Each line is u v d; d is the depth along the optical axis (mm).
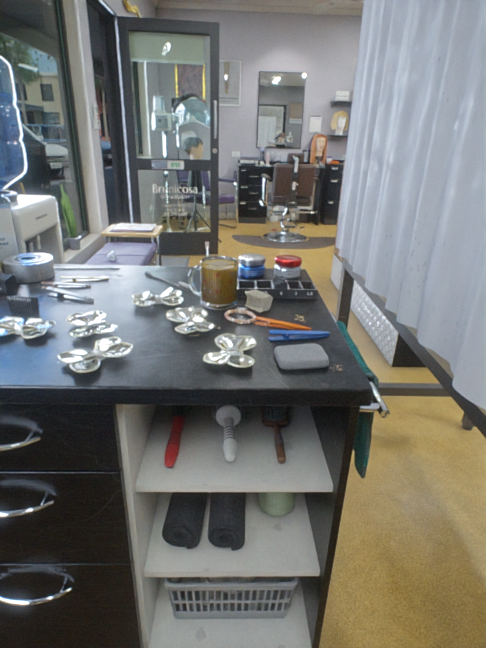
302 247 4906
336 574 1260
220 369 669
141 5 4559
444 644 1093
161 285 1028
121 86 3806
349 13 5452
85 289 987
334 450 793
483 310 640
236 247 4867
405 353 2380
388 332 2462
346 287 1613
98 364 653
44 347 720
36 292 960
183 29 3652
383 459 1717
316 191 6227
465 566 1295
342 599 1192
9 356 688
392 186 1022
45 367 660
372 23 1200
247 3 5314
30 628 878
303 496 1080
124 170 4097
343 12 5442
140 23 3595
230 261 918
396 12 1033
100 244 3223
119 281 1046
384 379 2288
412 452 1760
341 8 5395
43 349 713
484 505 1514
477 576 1266
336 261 3667
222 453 869
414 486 1588
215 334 785
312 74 5738
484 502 1527
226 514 927
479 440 1843
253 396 627
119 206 4256
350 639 1097
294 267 1083
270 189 6341
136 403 627
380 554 1324
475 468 1684
